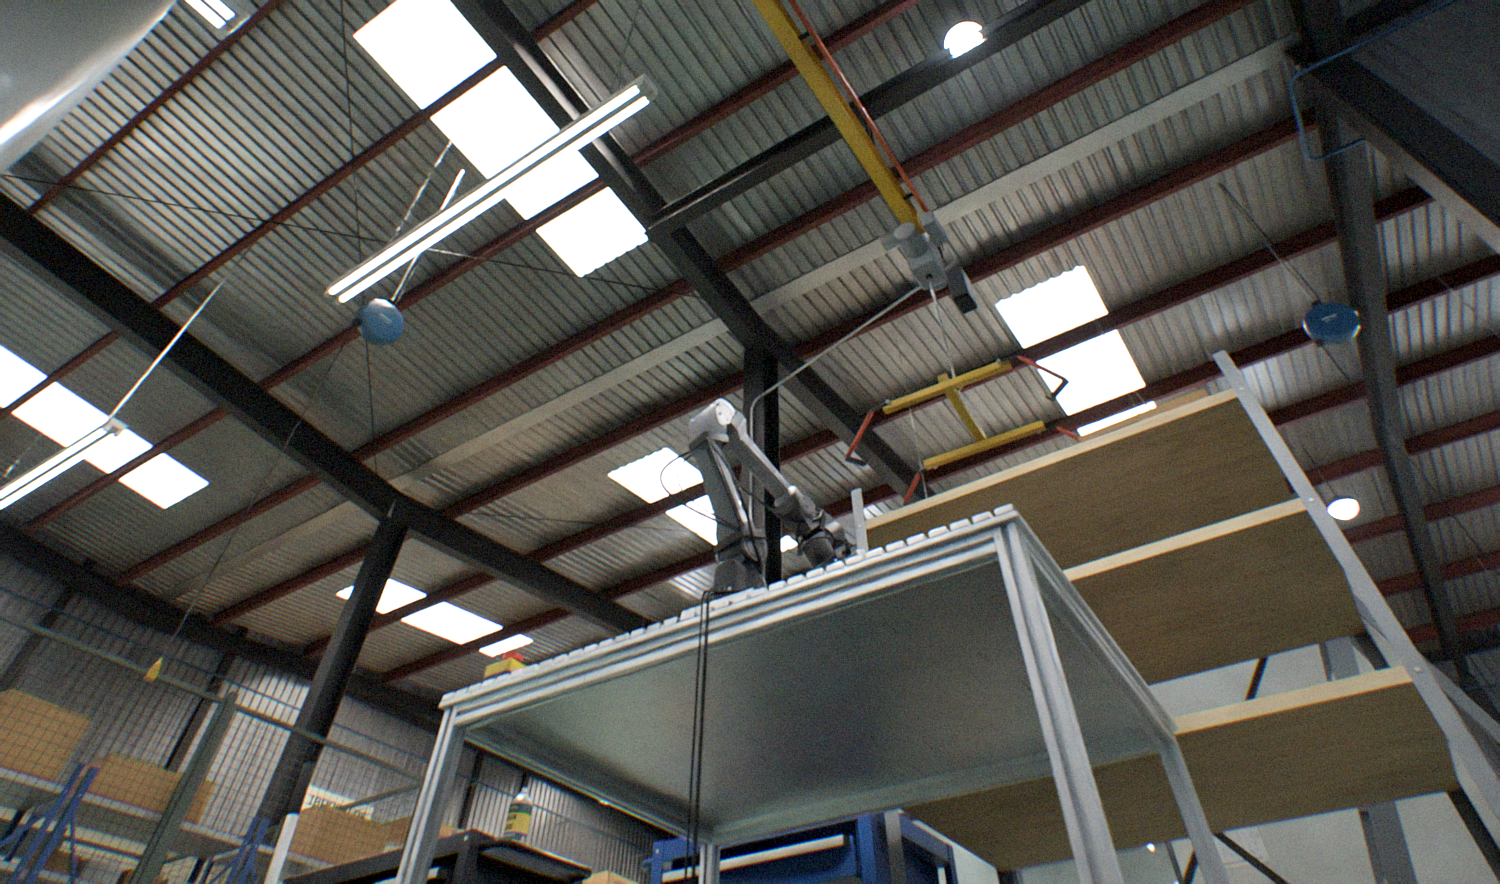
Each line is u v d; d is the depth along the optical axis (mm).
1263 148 6542
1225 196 7173
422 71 6510
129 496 9854
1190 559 1960
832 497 10360
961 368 8663
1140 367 8812
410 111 6719
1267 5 5977
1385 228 7536
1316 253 7716
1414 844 4159
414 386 8604
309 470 8591
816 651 1408
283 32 6378
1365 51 5783
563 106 6051
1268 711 1623
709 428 1600
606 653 1405
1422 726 1669
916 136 6700
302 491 9357
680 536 10785
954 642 1392
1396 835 2425
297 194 7253
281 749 11648
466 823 13471
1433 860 4085
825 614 1252
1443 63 5320
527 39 6106
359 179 7120
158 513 10041
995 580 1262
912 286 7739
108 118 6865
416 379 8518
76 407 8987
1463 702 2609
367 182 7161
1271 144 6518
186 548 10091
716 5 6111
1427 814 4204
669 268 7553
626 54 6362
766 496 6282
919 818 2003
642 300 7779
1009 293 7859
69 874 4291
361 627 8258
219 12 3624
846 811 1844
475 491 9734
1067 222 7244
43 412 9036
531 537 10573
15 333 8360
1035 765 1706
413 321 8051
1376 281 7219
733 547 1478
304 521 10009
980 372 4002
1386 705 1601
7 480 9762
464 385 8543
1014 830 2069
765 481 1681
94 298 7438
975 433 4351
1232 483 2336
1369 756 1772
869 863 1875
